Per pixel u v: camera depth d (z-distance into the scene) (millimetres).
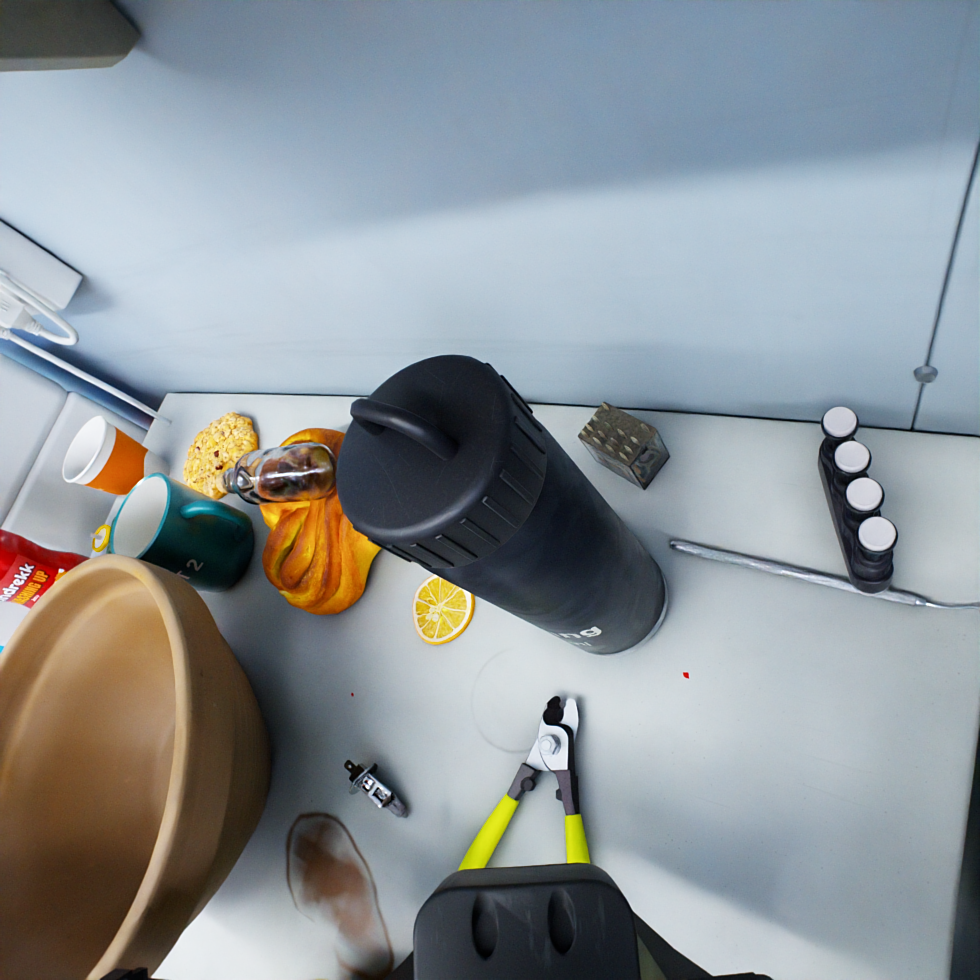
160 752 454
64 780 421
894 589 277
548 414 414
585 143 209
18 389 588
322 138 243
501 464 165
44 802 408
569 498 203
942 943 219
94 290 478
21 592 531
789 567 300
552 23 168
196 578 467
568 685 336
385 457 182
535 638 356
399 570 422
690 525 339
